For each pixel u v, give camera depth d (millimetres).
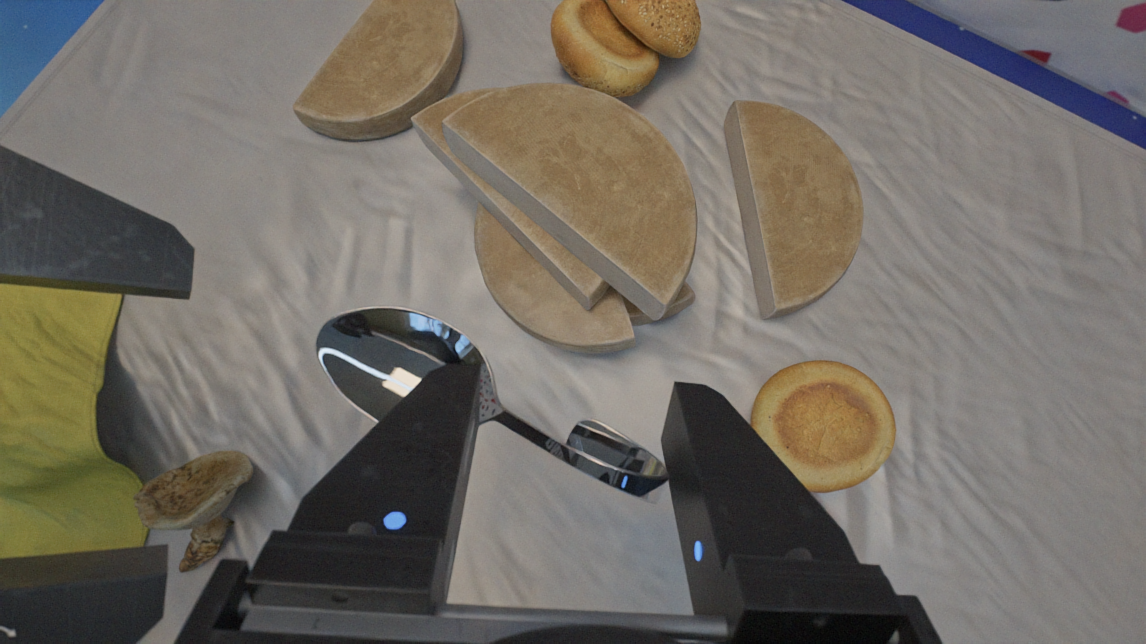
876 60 426
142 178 403
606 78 376
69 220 128
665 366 374
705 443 170
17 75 423
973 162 407
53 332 349
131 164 406
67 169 405
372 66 390
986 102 418
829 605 122
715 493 154
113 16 434
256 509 353
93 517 344
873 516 353
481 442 363
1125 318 382
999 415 367
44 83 421
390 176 404
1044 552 348
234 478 328
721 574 134
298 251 391
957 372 373
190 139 410
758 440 174
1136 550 349
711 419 180
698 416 180
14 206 123
